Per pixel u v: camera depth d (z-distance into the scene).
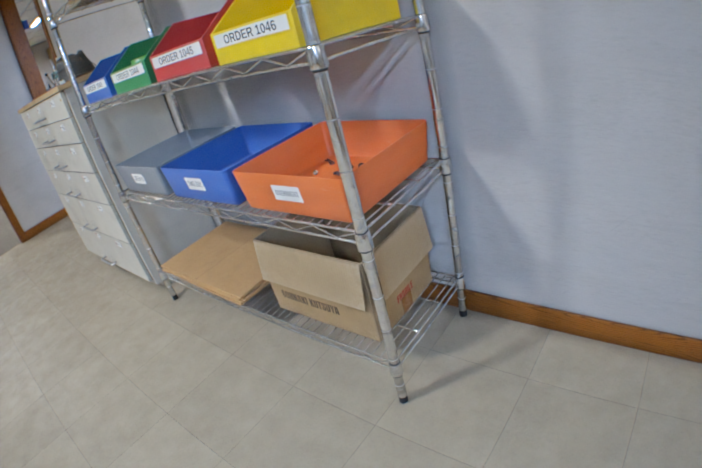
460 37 0.924
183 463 1.087
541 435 0.939
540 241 1.098
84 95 1.487
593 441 0.881
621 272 0.992
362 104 1.200
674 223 0.842
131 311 1.844
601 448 0.858
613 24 0.710
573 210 0.992
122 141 1.659
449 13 0.905
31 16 4.507
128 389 1.395
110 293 2.039
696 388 0.892
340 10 0.766
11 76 2.859
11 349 1.780
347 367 1.293
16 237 3.427
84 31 1.931
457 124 1.060
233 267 1.581
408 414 1.095
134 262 1.884
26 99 3.011
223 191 1.127
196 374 1.402
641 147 0.809
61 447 1.191
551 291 1.160
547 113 0.904
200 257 1.713
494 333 1.270
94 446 1.181
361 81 1.158
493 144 1.031
